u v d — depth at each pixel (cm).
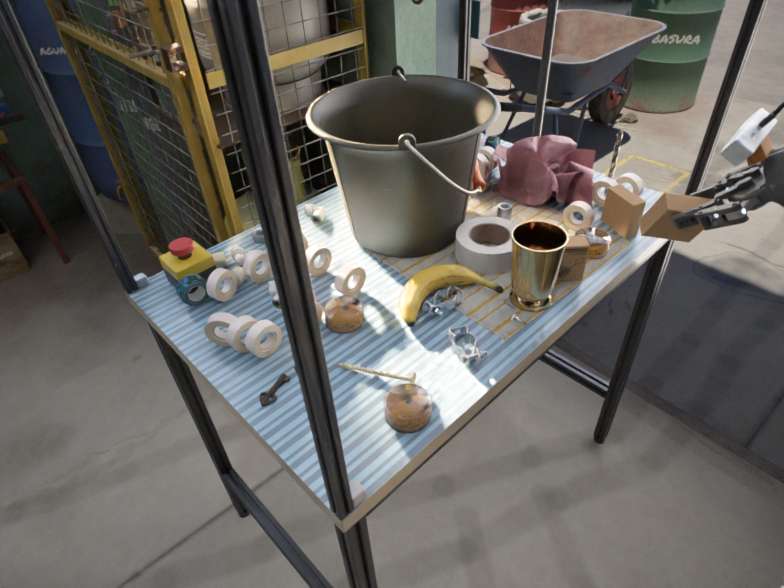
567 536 134.8
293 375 77.1
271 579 130.8
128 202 236.2
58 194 261.4
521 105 214.2
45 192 257.2
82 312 213.0
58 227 264.2
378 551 134.6
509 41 271.7
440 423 69.3
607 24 281.7
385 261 96.6
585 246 85.0
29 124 240.3
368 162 83.3
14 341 202.1
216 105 153.8
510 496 143.8
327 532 139.0
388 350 79.8
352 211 94.7
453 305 85.2
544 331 81.0
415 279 86.8
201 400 113.6
